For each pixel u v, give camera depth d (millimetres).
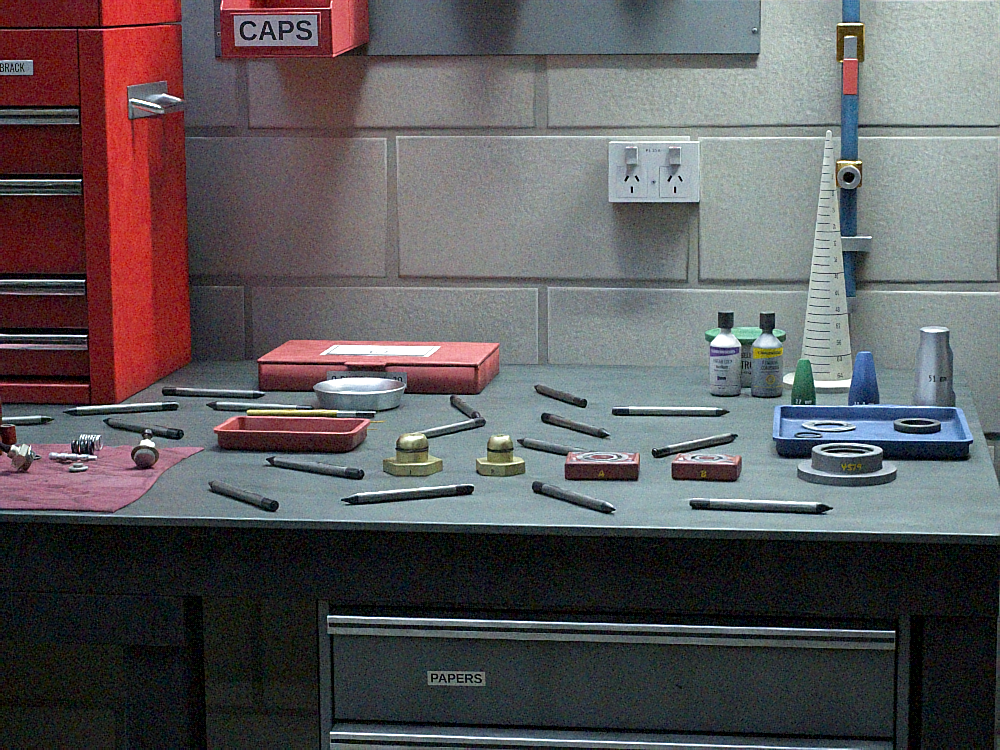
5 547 2306
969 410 2788
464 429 2689
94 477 2437
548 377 3050
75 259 2878
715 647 2256
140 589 2294
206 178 3230
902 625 2228
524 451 2567
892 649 2207
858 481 2374
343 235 3217
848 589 2200
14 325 2902
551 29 3129
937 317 3126
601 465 2412
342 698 2315
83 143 2823
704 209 3145
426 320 3220
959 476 2416
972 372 3130
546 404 2854
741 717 2264
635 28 3114
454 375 2923
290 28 2936
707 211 3144
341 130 3196
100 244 2839
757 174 3128
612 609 2264
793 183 3124
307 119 3197
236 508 2298
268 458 2505
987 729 2209
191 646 2319
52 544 2299
